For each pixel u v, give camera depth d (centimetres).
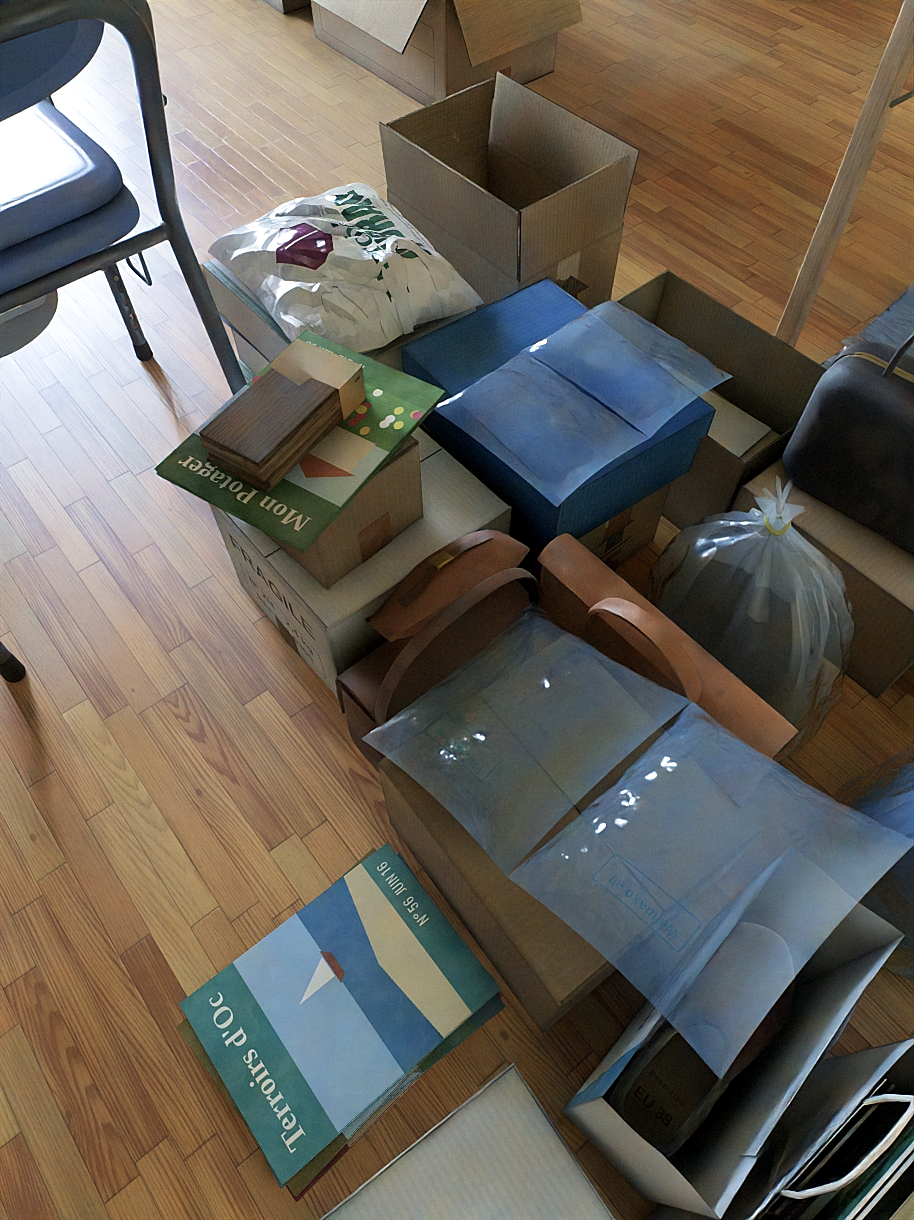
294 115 198.8
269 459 85.9
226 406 95.7
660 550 127.9
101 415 144.9
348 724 104.9
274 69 211.1
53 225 93.3
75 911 99.7
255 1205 84.0
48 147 97.8
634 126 194.6
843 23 221.7
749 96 201.5
